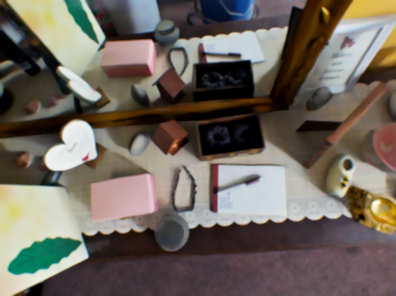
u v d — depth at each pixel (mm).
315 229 572
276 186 594
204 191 612
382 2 425
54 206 567
